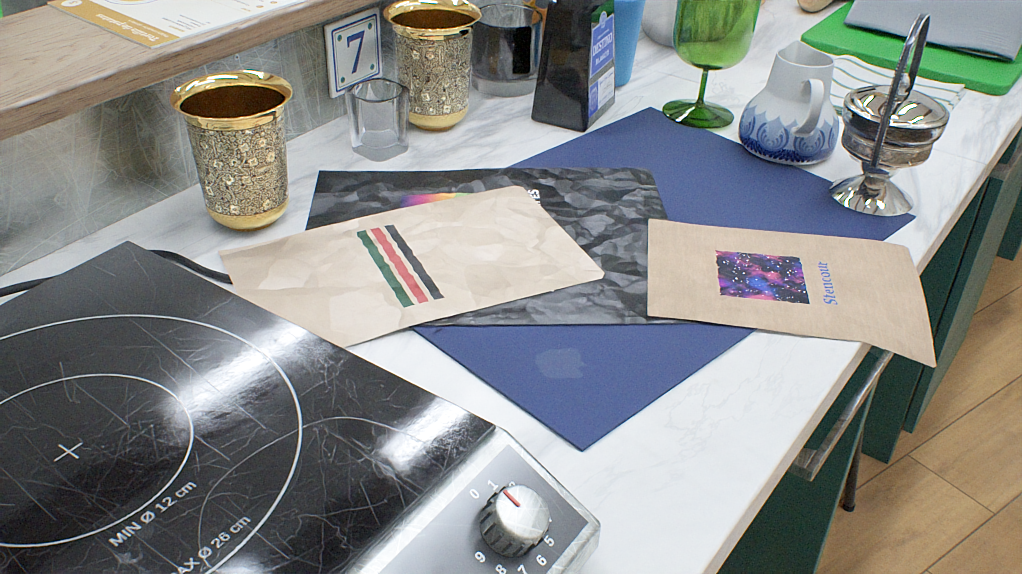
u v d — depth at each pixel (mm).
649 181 861
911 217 825
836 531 1712
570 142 926
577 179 862
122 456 483
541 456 583
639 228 796
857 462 1681
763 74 1086
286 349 556
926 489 1801
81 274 612
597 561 520
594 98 941
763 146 893
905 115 776
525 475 500
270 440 495
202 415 509
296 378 535
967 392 2033
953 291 1616
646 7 1109
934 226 820
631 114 982
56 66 710
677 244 775
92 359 544
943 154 933
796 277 743
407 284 719
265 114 720
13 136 690
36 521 448
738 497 560
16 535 441
